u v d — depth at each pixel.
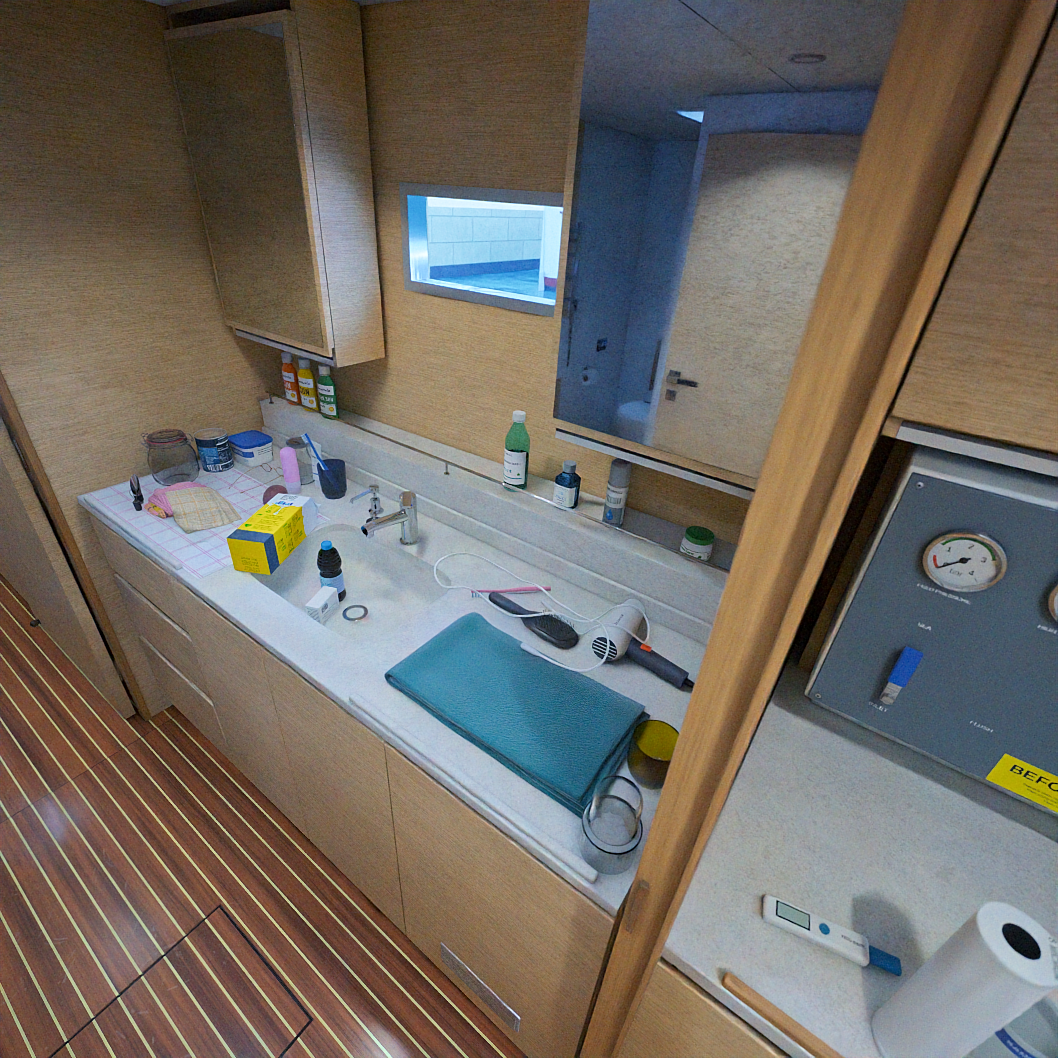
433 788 0.918
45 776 1.736
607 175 0.848
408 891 1.199
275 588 1.380
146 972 1.329
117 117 1.324
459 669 1.024
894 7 0.603
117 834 1.599
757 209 0.751
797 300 0.765
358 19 1.198
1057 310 0.525
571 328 0.987
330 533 1.478
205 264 1.588
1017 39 0.203
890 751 0.925
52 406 1.415
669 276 0.853
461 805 0.882
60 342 1.384
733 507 1.209
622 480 1.198
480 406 1.492
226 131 1.321
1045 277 0.521
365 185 1.347
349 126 1.264
